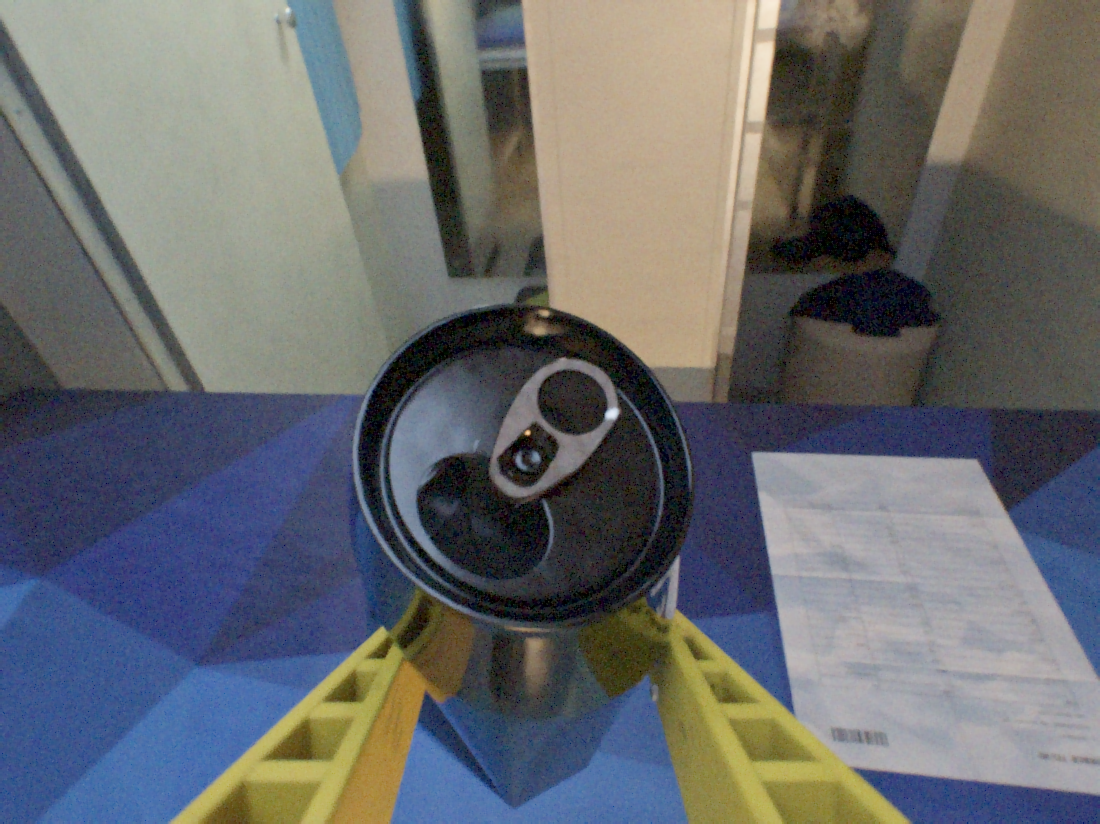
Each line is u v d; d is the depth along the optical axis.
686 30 0.546
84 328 0.873
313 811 0.064
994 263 1.375
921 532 0.543
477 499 0.200
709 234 0.661
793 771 0.071
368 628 0.173
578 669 0.090
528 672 0.088
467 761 0.126
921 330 1.520
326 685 0.089
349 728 0.079
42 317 0.871
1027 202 1.260
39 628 0.545
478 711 0.092
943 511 0.559
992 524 0.543
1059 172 1.164
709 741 0.080
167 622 0.539
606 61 0.570
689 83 0.572
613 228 0.672
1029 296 1.247
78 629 0.541
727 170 0.617
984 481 0.581
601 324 0.752
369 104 1.640
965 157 1.512
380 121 1.664
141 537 0.619
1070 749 0.404
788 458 0.626
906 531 0.545
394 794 0.092
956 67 1.409
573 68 0.577
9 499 0.679
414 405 0.099
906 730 0.421
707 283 0.698
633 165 0.626
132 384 0.933
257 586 0.560
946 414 0.655
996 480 0.581
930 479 0.589
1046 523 0.540
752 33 0.566
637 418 0.107
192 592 0.561
